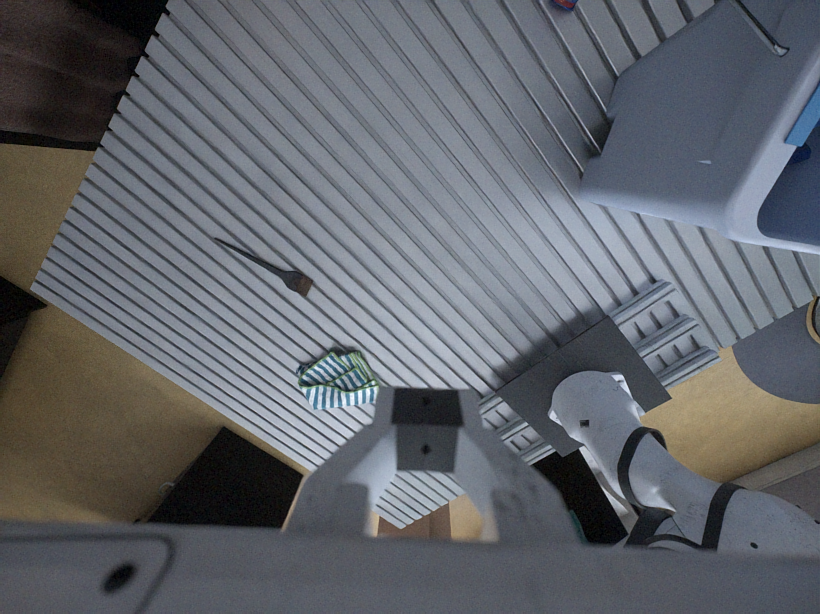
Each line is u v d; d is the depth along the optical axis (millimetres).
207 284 643
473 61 477
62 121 607
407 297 640
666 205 330
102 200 576
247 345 706
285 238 602
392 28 454
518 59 465
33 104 550
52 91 556
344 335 686
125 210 585
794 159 416
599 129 500
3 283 1411
